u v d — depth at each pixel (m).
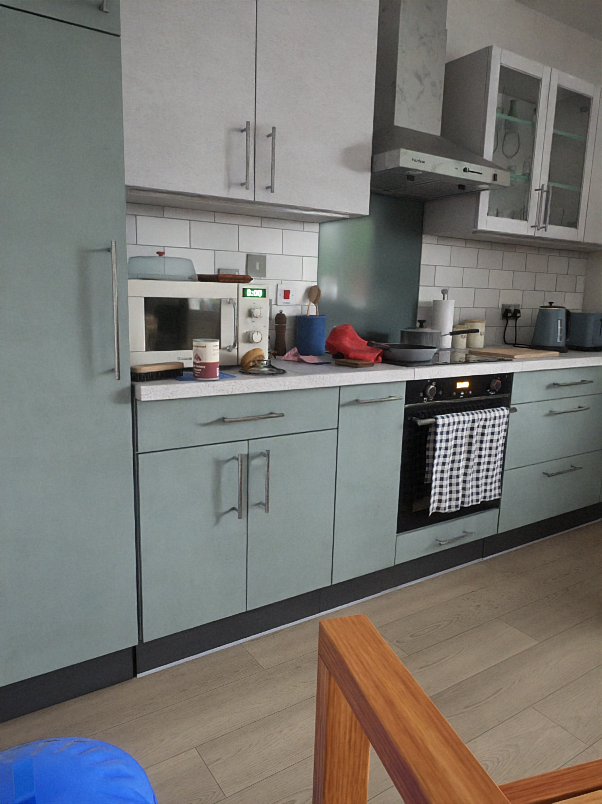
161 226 2.075
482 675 1.821
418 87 2.297
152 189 1.740
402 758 0.588
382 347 2.090
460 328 2.847
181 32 1.687
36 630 1.509
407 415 2.117
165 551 1.673
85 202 1.394
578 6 2.874
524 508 2.620
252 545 1.837
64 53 1.315
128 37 1.612
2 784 0.847
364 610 2.180
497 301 3.137
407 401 2.104
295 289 2.427
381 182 2.342
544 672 1.844
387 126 2.295
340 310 2.577
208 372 1.619
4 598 1.452
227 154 1.828
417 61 2.272
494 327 3.161
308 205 2.020
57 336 1.412
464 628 2.078
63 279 1.397
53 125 1.329
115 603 1.617
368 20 2.022
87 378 1.469
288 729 1.574
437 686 1.764
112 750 0.971
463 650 1.948
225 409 1.699
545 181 2.688
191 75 1.724
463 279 2.965
